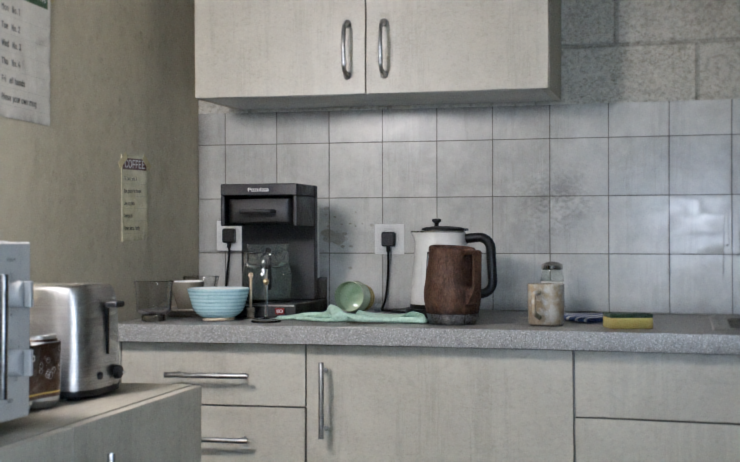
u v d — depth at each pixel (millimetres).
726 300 3207
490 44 3054
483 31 3058
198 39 3233
